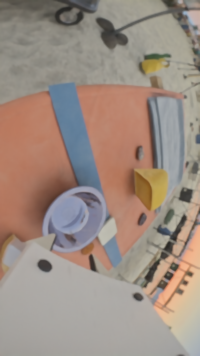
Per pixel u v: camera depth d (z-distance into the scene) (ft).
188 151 9.601
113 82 2.753
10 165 0.513
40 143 0.579
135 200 1.324
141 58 3.170
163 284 4.971
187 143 8.887
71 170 0.743
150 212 1.693
